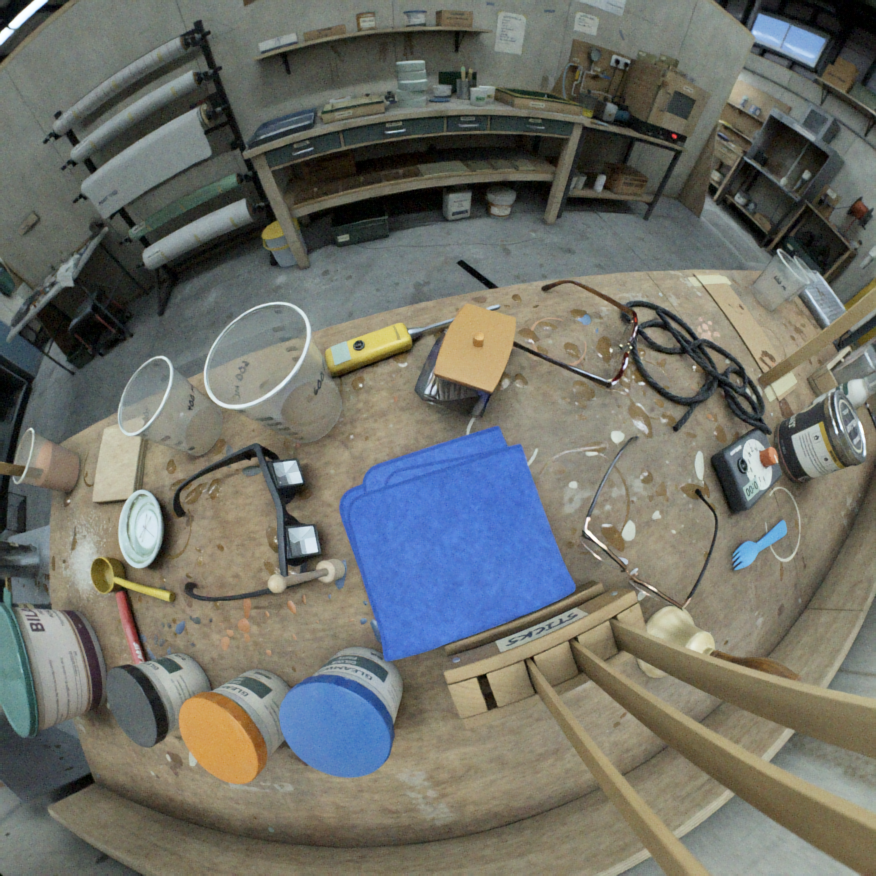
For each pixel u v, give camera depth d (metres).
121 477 0.248
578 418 0.313
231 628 0.210
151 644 0.183
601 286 0.404
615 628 0.163
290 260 1.665
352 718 0.127
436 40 0.992
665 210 2.318
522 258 1.741
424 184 1.492
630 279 0.418
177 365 1.385
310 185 1.452
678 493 0.279
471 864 0.084
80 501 0.237
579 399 0.322
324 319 1.502
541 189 2.208
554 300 0.385
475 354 0.256
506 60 1.173
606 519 0.269
